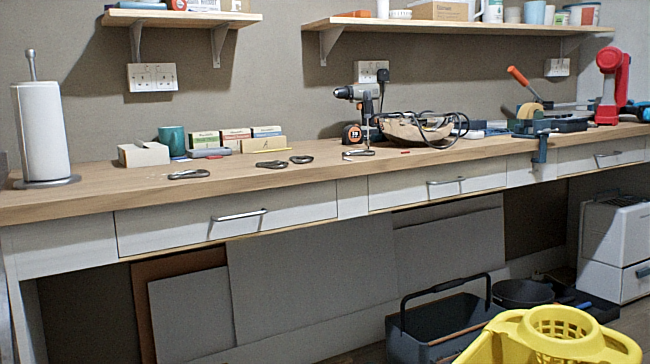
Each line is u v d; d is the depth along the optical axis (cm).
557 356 111.4
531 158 169.9
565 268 276.0
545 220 268.7
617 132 187.7
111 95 155.0
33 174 112.8
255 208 122.5
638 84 238.5
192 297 170.9
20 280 99.6
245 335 179.2
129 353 168.9
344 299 199.1
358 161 132.7
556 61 249.4
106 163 148.8
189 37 164.2
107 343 164.9
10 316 111.5
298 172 123.6
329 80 192.0
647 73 234.3
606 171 252.5
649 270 227.3
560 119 179.6
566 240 277.5
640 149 202.4
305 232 189.7
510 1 233.4
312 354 191.0
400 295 214.9
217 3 152.6
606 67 194.9
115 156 158.1
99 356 164.2
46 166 113.1
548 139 168.7
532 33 232.4
